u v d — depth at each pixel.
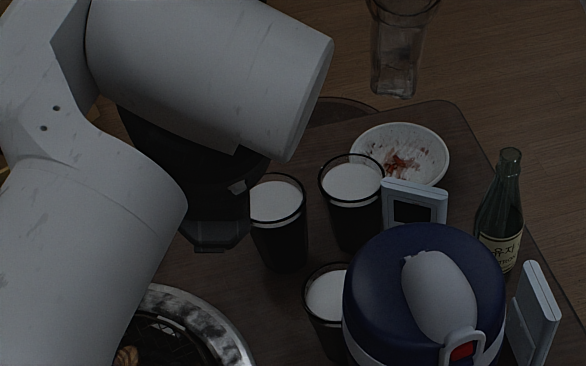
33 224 0.234
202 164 0.357
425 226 0.543
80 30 0.274
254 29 0.284
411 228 0.541
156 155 0.353
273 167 0.947
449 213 0.903
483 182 0.935
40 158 0.245
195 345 0.789
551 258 1.778
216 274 0.845
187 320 0.804
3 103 0.245
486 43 2.274
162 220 0.267
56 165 0.243
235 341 0.789
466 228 0.889
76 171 0.244
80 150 0.246
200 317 0.807
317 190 0.924
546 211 1.867
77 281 0.237
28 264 0.230
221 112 0.296
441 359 0.485
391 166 0.930
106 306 0.247
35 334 0.225
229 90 0.288
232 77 0.285
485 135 2.030
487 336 0.503
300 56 0.289
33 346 0.224
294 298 0.826
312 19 2.339
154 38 0.277
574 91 2.144
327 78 2.167
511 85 2.157
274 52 0.286
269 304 0.821
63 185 0.241
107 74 0.294
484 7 2.386
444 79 2.170
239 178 0.392
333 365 0.776
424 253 0.489
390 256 0.526
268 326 0.804
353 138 0.980
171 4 0.276
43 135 0.243
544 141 2.019
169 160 0.354
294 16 2.347
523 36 2.297
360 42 2.271
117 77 0.293
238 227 0.480
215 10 0.281
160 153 0.352
